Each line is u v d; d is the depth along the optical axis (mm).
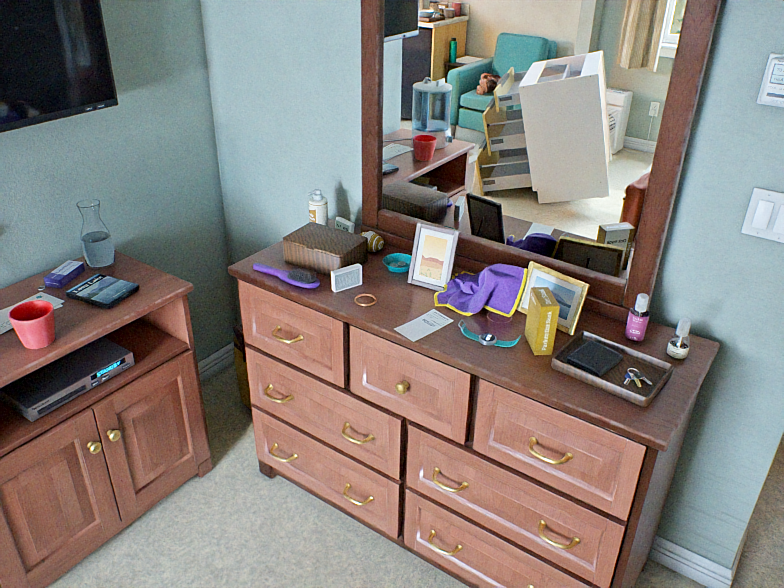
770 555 2217
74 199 2216
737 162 1596
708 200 1668
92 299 1991
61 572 2056
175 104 2428
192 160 2566
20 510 1848
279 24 2224
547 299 1656
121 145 2299
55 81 1944
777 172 1556
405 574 2128
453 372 1700
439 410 1789
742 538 1991
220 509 2339
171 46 2345
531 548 1790
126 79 2242
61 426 1880
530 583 1848
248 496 2392
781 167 1547
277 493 2407
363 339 1845
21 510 1850
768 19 1450
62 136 2120
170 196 2531
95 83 2045
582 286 1739
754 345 1744
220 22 2372
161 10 2272
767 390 1771
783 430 1789
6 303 1993
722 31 1508
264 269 2026
